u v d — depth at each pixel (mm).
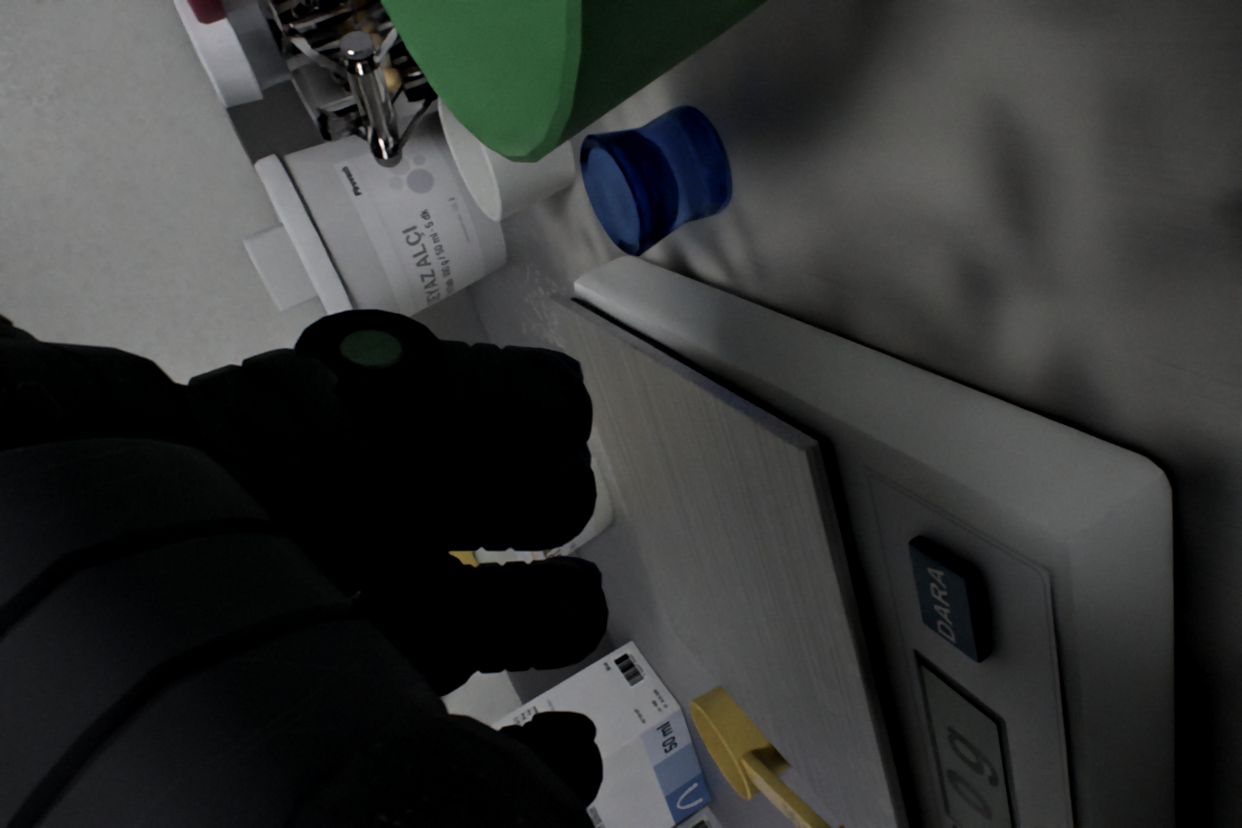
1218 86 103
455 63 156
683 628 325
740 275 239
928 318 174
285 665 55
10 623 52
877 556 173
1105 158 121
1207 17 101
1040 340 149
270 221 585
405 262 442
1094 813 147
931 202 158
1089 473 128
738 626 256
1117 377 137
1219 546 134
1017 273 146
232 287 587
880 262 180
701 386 196
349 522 132
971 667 158
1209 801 163
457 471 125
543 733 153
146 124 535
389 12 161
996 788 170
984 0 127
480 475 127
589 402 131
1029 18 122
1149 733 145
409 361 120
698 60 207
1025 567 129
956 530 142
